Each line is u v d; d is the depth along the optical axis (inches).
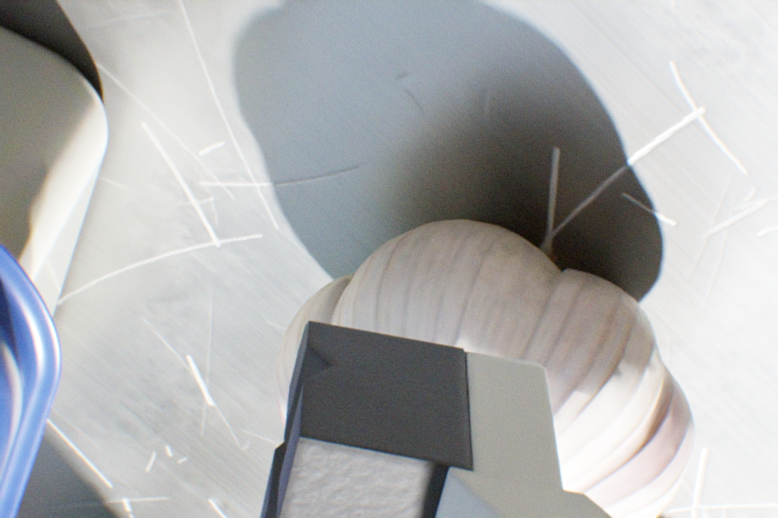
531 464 4.48
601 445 10.78
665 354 12.15
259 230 12.56
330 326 4.88
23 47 11.86
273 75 11.70
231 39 11.62
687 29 10.59
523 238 11.28
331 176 12.07
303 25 11.39
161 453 14.32
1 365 10.42
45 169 11.47
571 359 10.68
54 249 11.80
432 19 11.07
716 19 10.49
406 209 12.05
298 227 12.44
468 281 10.78
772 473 12.52
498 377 4.82
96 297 13.45
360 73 11.48
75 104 11.83
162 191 12.61
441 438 4.50
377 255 11.17
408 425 4.53
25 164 11.36
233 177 12.33
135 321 13.49
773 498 12.66
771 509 12.73
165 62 11.90
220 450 14.09
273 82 11.73
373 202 12.10
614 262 11.80
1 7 12.03
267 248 12.64
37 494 15.11
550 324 10.76
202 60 11.80
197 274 13.00
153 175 12.54
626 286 11.90
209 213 12.60
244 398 13.65
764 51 10.53
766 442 12.36
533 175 11.57
